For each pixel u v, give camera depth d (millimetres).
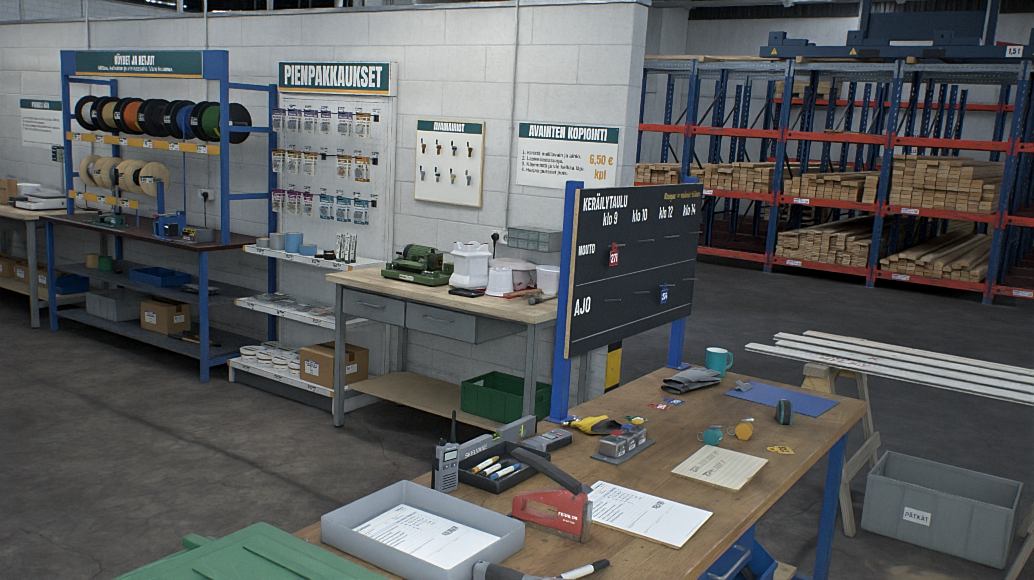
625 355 7015
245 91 5998
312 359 5288
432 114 5088
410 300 4564
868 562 3756
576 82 4519
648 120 20474
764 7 20010
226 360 5809
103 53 6154
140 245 6947
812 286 10954
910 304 10083
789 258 11673
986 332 8749
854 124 19249
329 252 5397
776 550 3817
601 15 4389
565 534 1867
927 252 11392
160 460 4400
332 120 5489
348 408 5288
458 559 1735
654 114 20394
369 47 5301
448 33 4948
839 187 11243
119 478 4160
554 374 2602
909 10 18324
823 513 3072
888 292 10834
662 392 2968
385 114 5230
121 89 6828
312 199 5496
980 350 7932
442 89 5023
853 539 3967
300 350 5343
